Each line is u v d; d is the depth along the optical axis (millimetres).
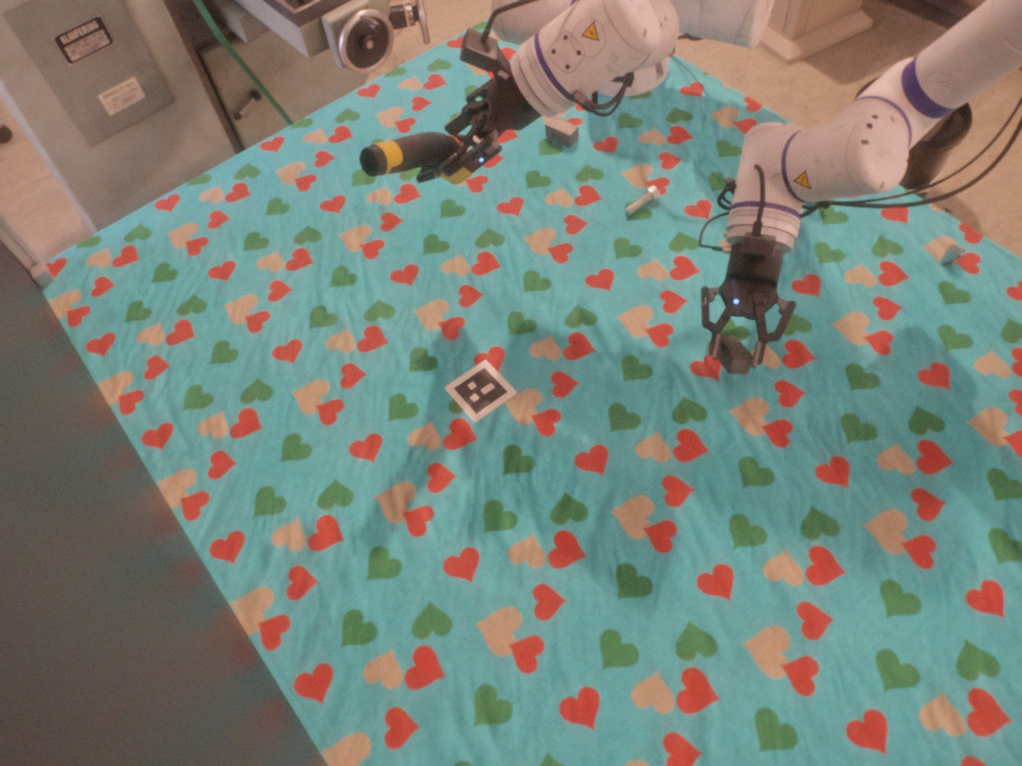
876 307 1206
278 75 2170
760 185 1016
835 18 2824
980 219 2339
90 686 449
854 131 931
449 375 1200
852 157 931
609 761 886
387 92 1604
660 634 960
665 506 1053
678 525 1036
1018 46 834
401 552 1046
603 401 1152
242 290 1332
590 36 885
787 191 1039
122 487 901
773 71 2802
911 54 2799
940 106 950
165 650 631
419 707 935
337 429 1162
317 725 932
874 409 1108
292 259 1362
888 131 937
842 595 968
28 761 336
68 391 986
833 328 1191
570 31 896
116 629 557
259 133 2249
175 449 1165
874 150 928
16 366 813
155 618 667
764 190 1008
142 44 1816
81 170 1913
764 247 996
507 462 1109
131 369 1256
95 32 1728
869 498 1035
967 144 2521
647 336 1210
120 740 437
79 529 637
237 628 966
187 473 1140
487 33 931
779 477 1062
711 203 1356
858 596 965
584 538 1037
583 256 1312
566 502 1068
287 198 1450
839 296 1224
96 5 1695
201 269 1367
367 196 1436
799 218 1072
